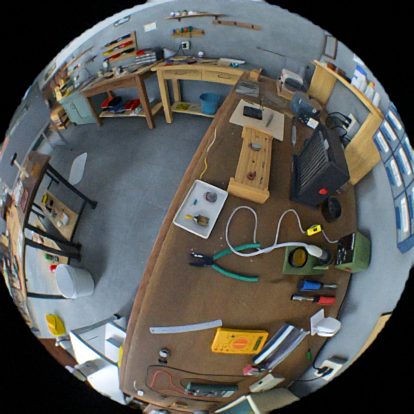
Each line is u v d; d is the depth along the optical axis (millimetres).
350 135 413
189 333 275
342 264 280
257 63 920
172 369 219
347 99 358
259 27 417
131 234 1254
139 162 1514
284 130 500
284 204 393
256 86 627
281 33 391
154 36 685
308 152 345
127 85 1056
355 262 232
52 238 770
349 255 260
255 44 684
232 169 425
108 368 255
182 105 1602
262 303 303
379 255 187
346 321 194
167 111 1544
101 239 1224
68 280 892
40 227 1024
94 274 1097
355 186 411
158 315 290
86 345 308
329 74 386
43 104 526
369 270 215
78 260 1123
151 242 1236
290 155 454
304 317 276
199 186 401
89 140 1709
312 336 241
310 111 471
